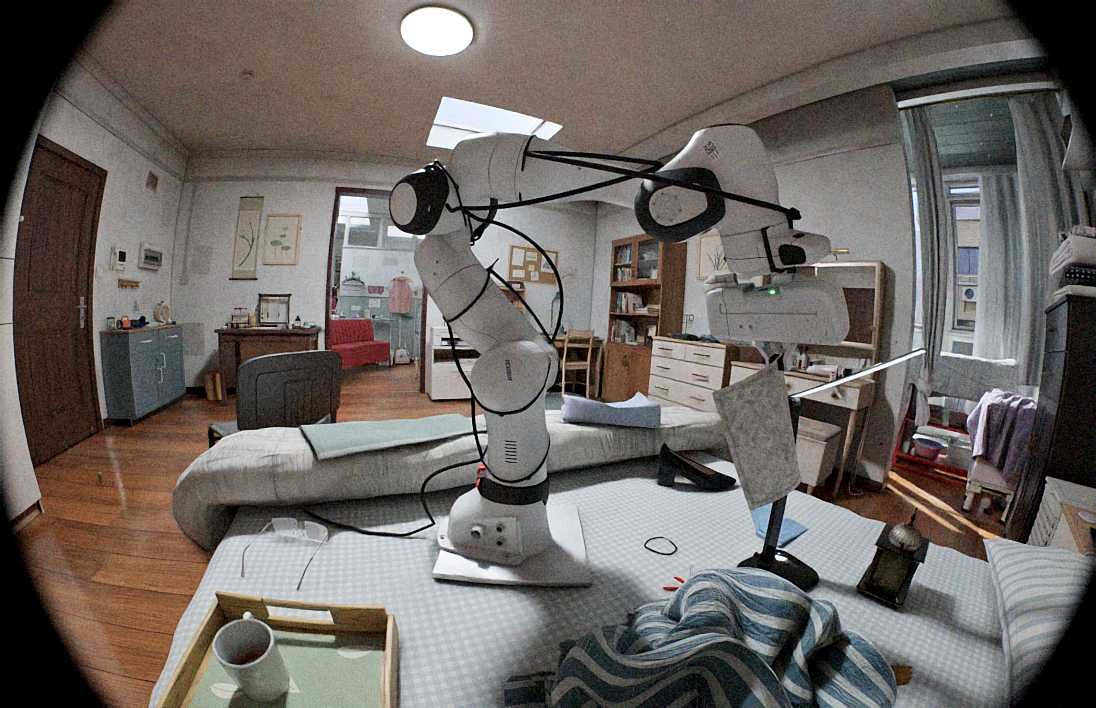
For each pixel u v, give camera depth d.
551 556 0.599
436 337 3.670
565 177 0.483
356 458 0.689
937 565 0.430
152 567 0.672
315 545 0.534
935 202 1.423
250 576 0.401
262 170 2.831
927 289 1.595
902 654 0.272
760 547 0.632
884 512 1.509
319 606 0.343
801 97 1.662
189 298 2.635
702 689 0.246
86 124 0.762
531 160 0.448
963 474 1.731
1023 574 0.216
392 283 5.775
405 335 6.334
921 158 1.442
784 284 0.406
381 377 4.760
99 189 1.126
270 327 2.957
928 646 0.262
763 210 0.344
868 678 0.213
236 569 0.403
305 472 0.620
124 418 1.575
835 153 1.942
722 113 2.184
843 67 1.304
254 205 2.864
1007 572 0.255
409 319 6.331
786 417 0.430
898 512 1.475
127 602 0.472
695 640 0.259
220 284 2.809
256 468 0.562
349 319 4.970
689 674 0.259
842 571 0.506
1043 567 0.188
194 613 0.277
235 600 0.300
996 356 1.632
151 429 1.705
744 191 0.340
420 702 0.285
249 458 0.564
